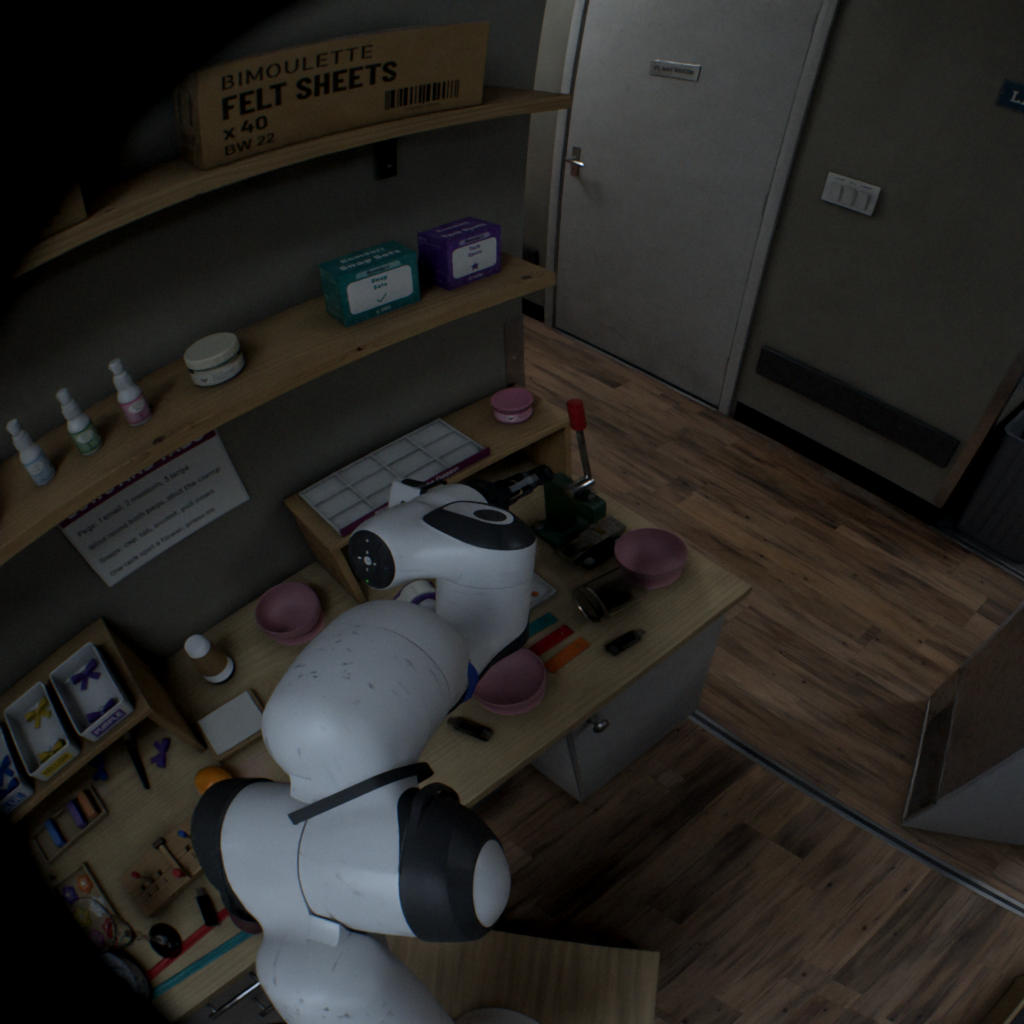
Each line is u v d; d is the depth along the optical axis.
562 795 1.685
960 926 1.580
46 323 0.467
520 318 1.180
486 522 0.638
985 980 1.467
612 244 2.554
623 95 1.986
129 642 0.857
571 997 0.724
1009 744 1.331
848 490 2.649
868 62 1.490
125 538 0.757
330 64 0.418
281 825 0.319
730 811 1.737
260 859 0.304
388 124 0.526
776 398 2.634
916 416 2.315
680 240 2.357
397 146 0.713
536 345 3.002
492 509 0.675
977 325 1.950
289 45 0.454
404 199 0.798
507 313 1.147
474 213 0.917
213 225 0.587
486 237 0.826
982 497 2.421
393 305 0.790
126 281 0.535
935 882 1.667
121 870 0.665
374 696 0.370
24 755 0.559
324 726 0.337
